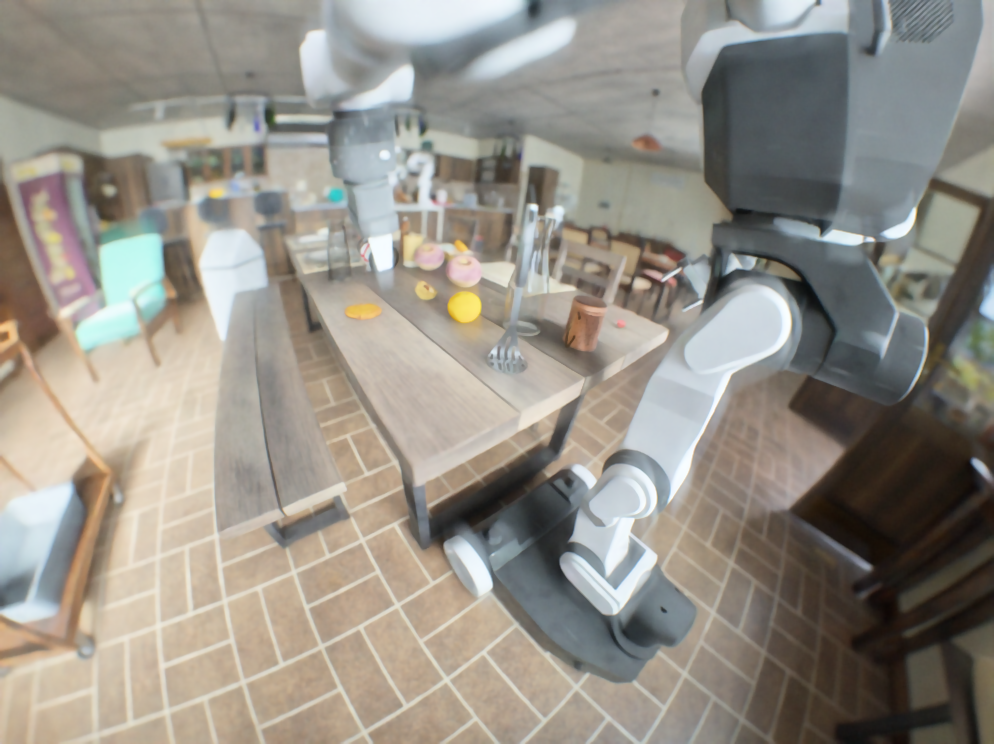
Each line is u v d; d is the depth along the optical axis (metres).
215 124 3.116
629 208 6.671
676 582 0.799
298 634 0.555
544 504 0.891
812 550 0.810
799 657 0.457
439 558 0.859
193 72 1.529
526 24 0.079
